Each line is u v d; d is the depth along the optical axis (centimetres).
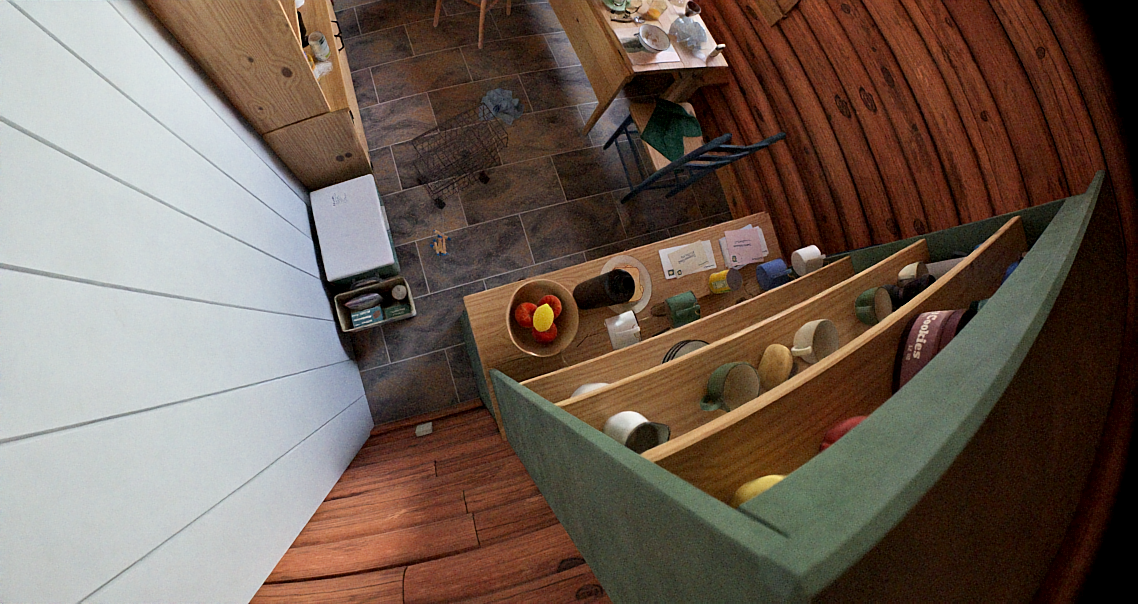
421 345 206.2
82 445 35.1
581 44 171.1
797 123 145.9
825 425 28.8
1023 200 47.9
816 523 10.9
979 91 53.5
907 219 99.4
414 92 221.4
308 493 97.6
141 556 37.3
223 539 56.0
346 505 101.0
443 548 68.1
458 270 210.3
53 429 31.6
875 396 29.1
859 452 14.7
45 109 36.2
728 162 153.3
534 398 61.8
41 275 34.9
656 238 213.2
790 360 52.7
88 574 28.3
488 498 85.6
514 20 228.3
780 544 11.2
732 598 14.1
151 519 42.1
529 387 84.3
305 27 129.6
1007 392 7.6
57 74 38.2
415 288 209.2
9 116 29.9
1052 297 8.4
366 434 180.2
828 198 141.2
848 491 12.6
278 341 110.5
